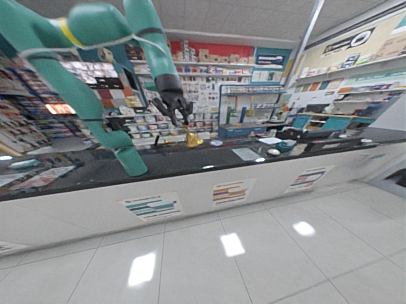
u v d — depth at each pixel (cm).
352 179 152.1
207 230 104.2
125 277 77.2
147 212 89.7
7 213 58.5
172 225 109.6
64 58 318.4
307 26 183.0
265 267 79.6
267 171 85.6
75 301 68.2
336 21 316.6
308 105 413.5
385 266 78.2
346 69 325.3
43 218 67.4
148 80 427.5
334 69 341.6
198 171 63.8
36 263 85.7
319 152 79.1
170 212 98.5
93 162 75.7
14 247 83.2
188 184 75.2
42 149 322.8
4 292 72.5
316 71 389.5
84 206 67.9
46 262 86.1
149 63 26.4
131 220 93.3
